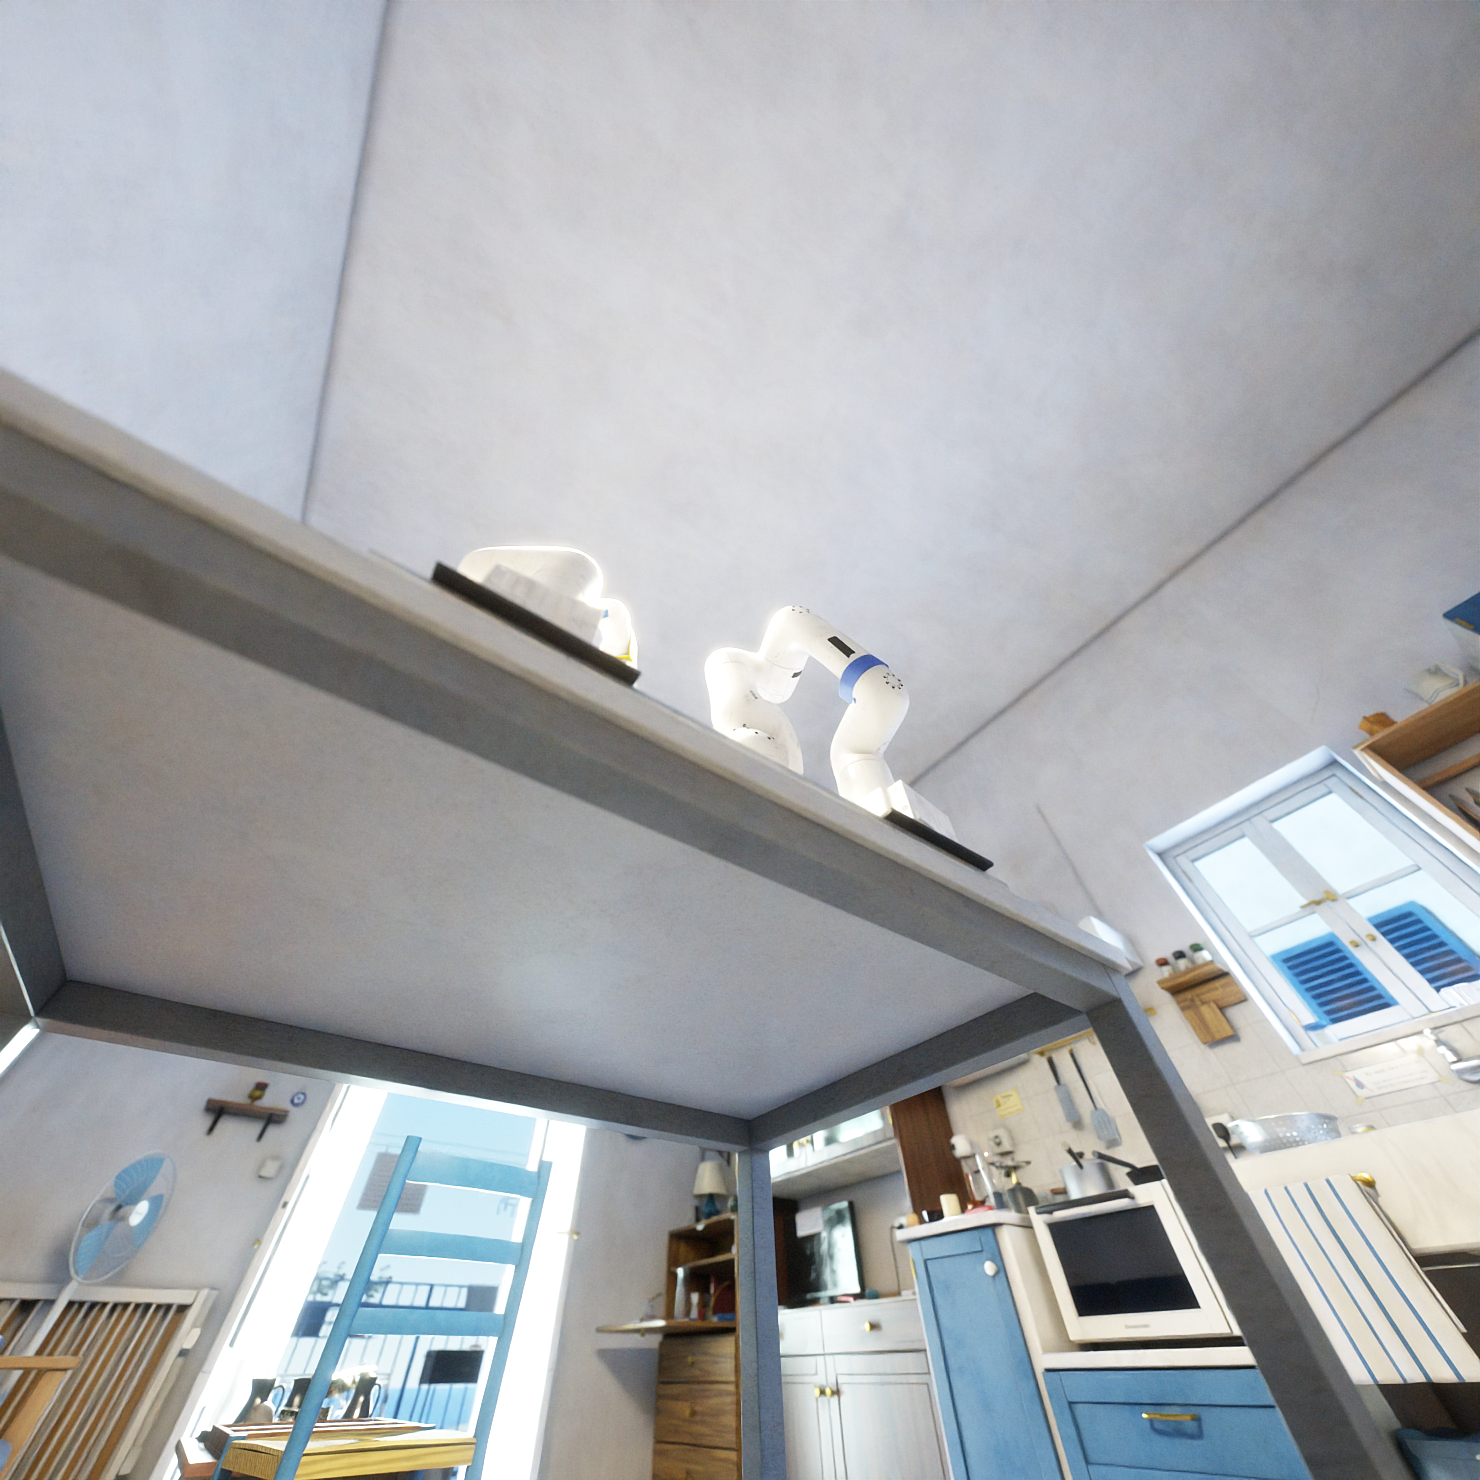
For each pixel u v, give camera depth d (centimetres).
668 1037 86.0
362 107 177.1
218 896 59.9
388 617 37.3
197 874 57.3
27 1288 214.8
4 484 28.0
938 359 226.5
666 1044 87.8
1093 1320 158.5
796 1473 215.9
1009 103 180.9
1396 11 169.3
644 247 203.2
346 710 43.4
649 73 176.1
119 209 123.4
